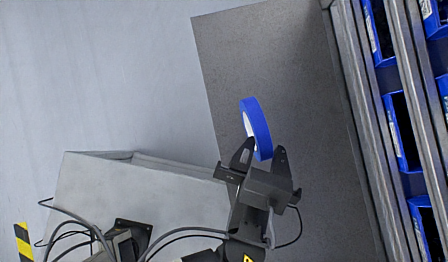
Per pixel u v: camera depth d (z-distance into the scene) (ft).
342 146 2.759
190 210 2.991
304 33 2.790
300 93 2.775
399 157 2.320
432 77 1.774
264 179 1.748
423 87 1.803
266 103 2.776
